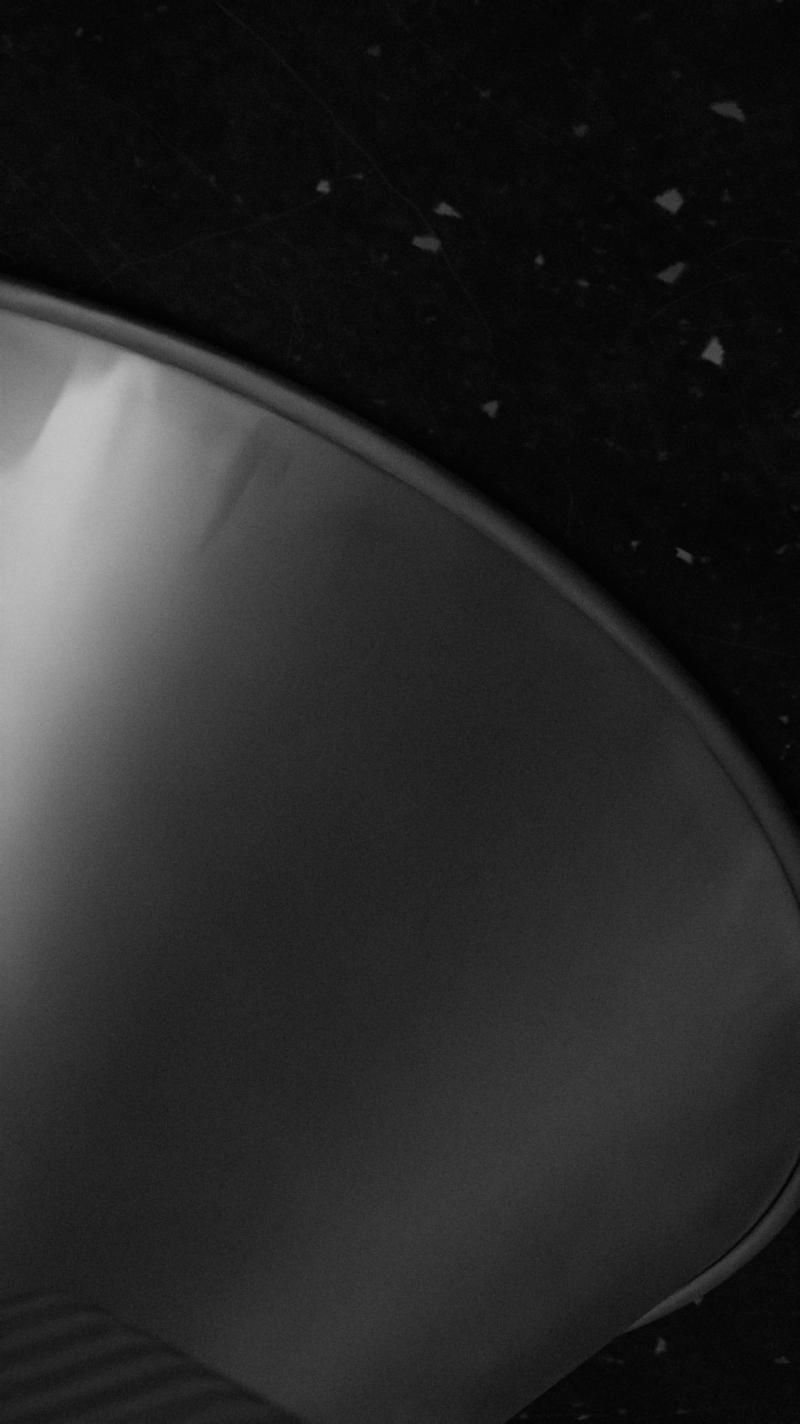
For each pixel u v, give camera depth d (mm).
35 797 287
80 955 286
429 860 295
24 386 290
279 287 284
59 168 281
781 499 286
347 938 293
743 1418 384
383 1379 307
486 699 296
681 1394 384
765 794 308
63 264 289
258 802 290
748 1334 372
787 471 284
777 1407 381
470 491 293
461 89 265
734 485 286
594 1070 309
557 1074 306
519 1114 305
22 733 287
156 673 288
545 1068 305
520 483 292
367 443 290
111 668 288
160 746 288
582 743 300
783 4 252
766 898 315
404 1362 308
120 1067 287
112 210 283
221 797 289
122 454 289
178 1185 289
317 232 279
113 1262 288
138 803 288
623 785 303
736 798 309
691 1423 388
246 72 269
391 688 293
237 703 289
